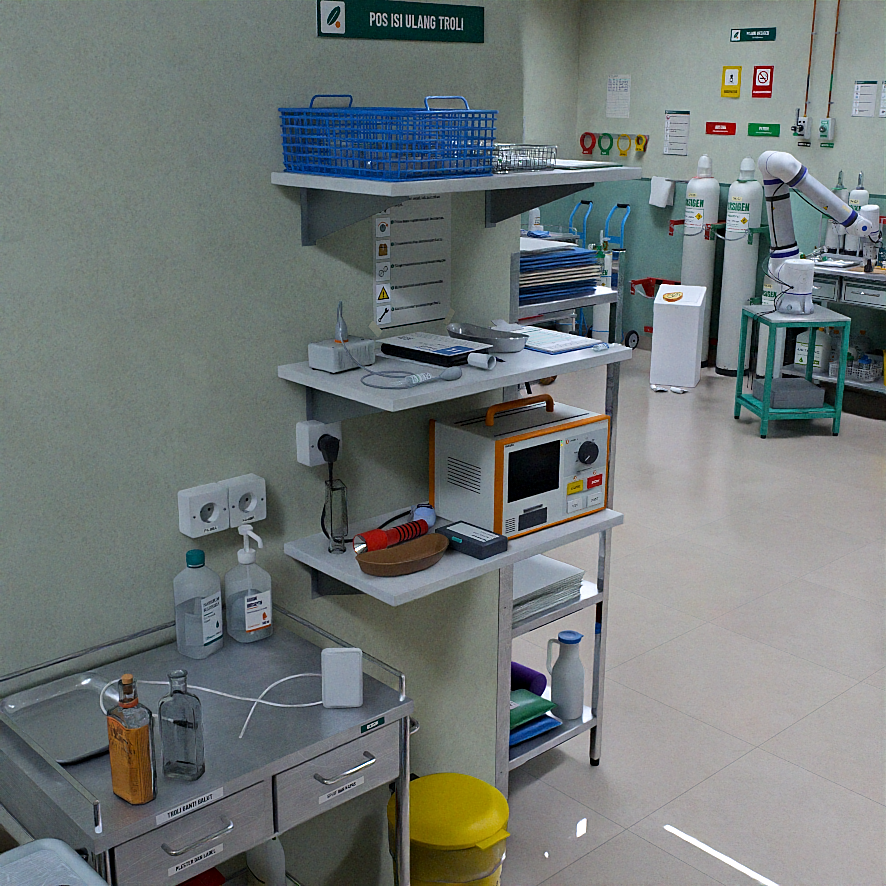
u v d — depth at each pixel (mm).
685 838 3042
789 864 2942
